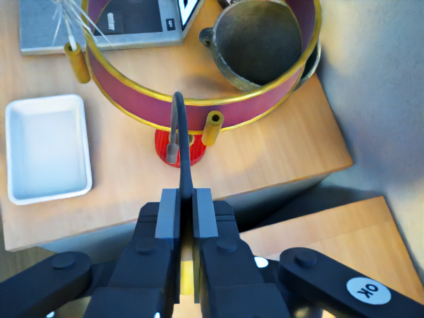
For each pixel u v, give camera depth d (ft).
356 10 1.394
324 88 1.726
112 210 1.391
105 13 1.624
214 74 1.647
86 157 1.375
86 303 0.263
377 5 1.284
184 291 0.441
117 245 2.039
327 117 1.640
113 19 1.619
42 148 1.424
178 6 1.638
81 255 0.283
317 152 1.575
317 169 1.548
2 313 0.223
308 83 1.689
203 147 1.440
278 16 1.573
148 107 0.898
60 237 1.343
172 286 0.301
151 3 1.676
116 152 1.471
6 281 0.252
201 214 0.358
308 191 2.130
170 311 0.303
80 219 1.367
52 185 1.381
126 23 1.624
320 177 1.750
